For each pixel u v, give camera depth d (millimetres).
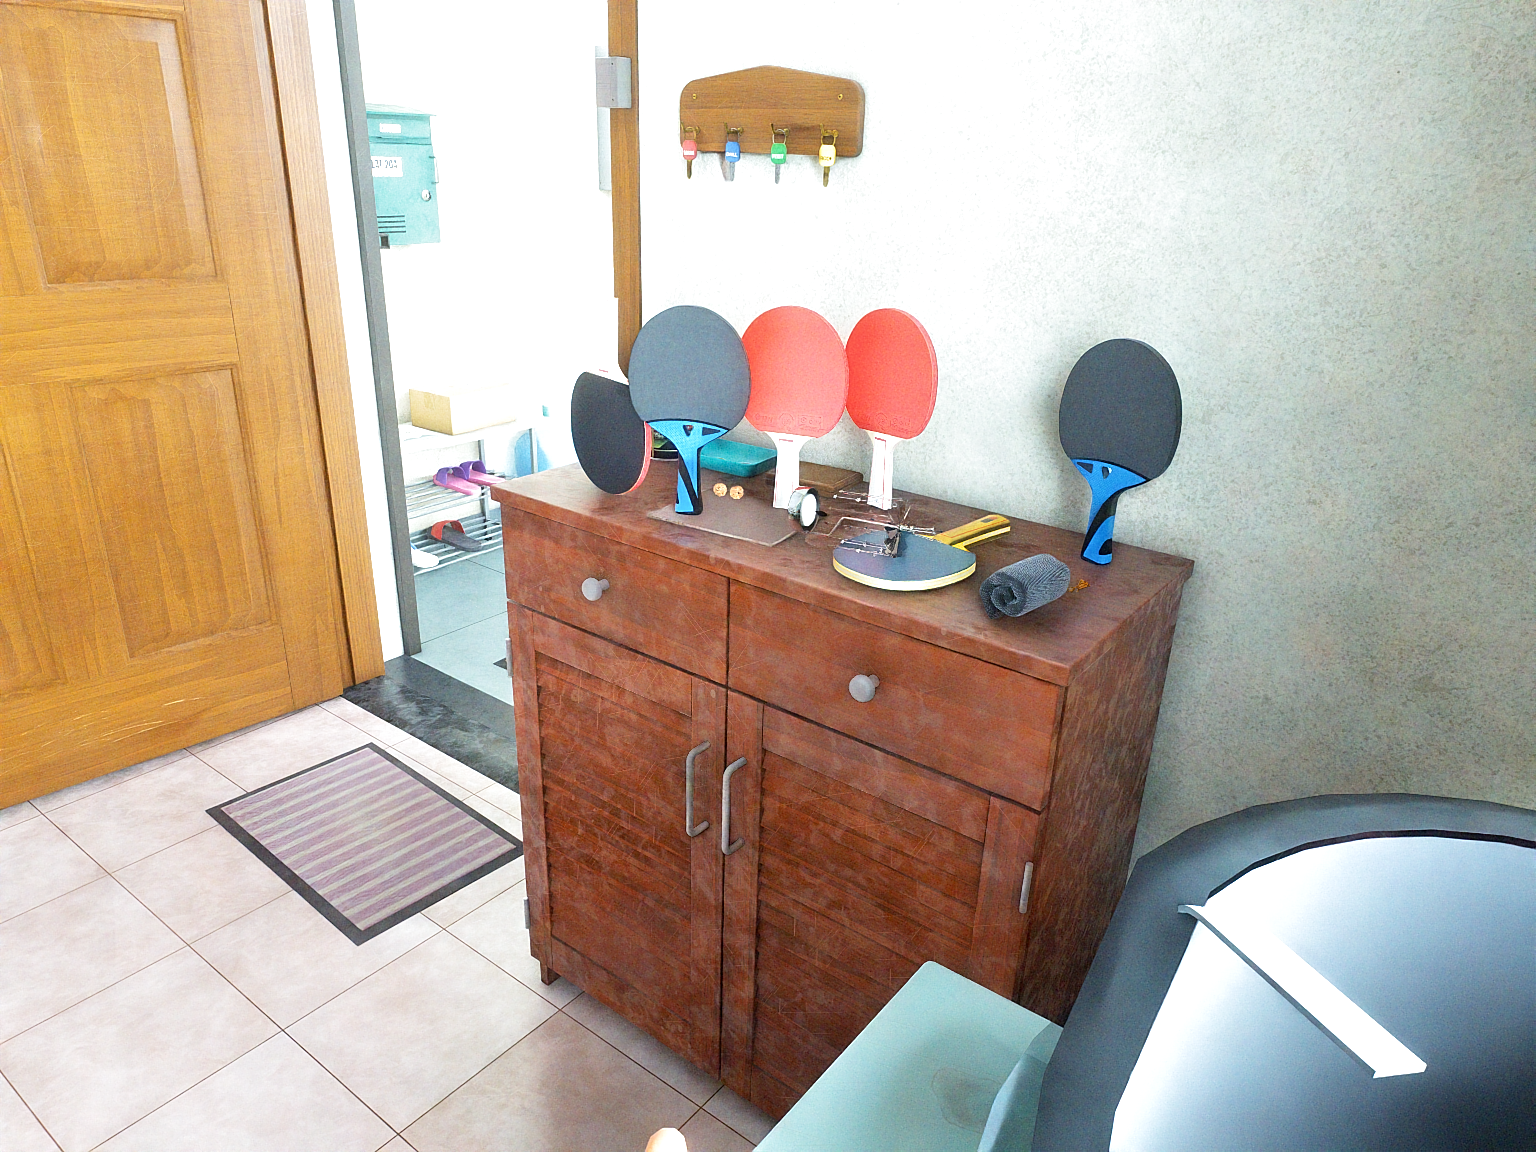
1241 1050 389
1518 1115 390
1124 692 1195
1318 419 1156
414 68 3122
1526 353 1028
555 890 1661
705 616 1277
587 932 1645
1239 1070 393
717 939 1440
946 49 1289
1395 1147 411
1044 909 1160
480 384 3383
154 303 2118
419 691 2723
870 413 1381
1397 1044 271
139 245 2074
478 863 2075
